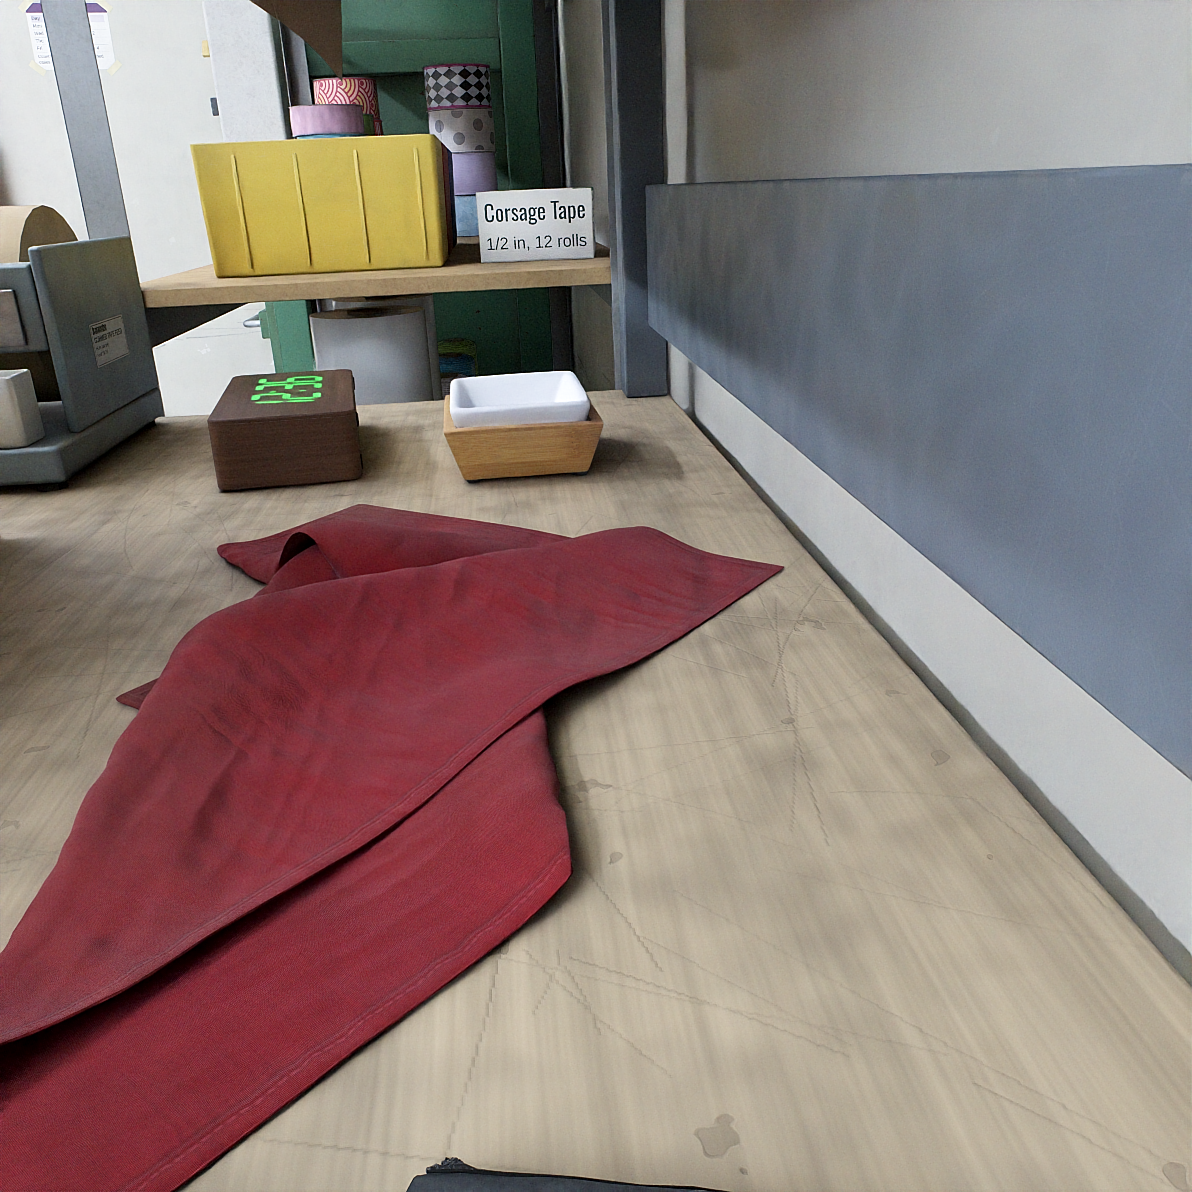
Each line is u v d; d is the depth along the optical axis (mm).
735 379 560
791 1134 200
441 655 400
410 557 457
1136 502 209
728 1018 229
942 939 249
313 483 670
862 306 357
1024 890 265
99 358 747
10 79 2934
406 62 2109
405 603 420
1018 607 261
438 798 309
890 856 280
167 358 3240
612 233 968
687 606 448
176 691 348
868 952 246
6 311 669
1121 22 267
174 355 3239
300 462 663
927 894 265
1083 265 221
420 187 1035
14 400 659
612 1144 200
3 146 2992
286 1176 196
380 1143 202
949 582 399
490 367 2380
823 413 410
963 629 390
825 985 237
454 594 433
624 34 796
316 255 1051
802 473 589
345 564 445
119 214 923
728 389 580
